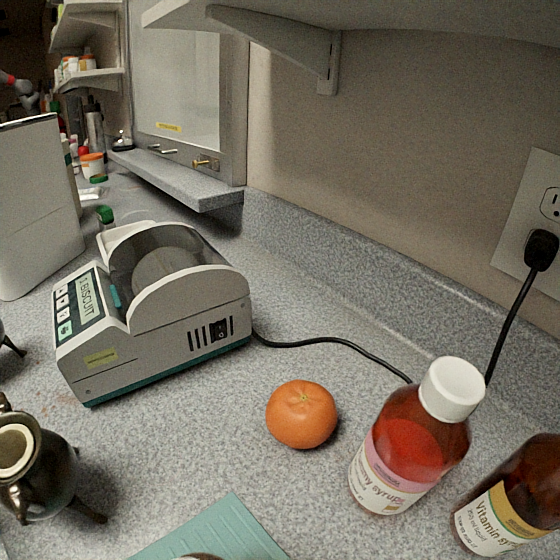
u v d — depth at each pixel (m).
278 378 0.326
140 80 0.746
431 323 0.344
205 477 0.230
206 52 0.482
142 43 0.666
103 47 0.999
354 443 0.264
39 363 0.307
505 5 0.121
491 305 0.286
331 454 0.255
